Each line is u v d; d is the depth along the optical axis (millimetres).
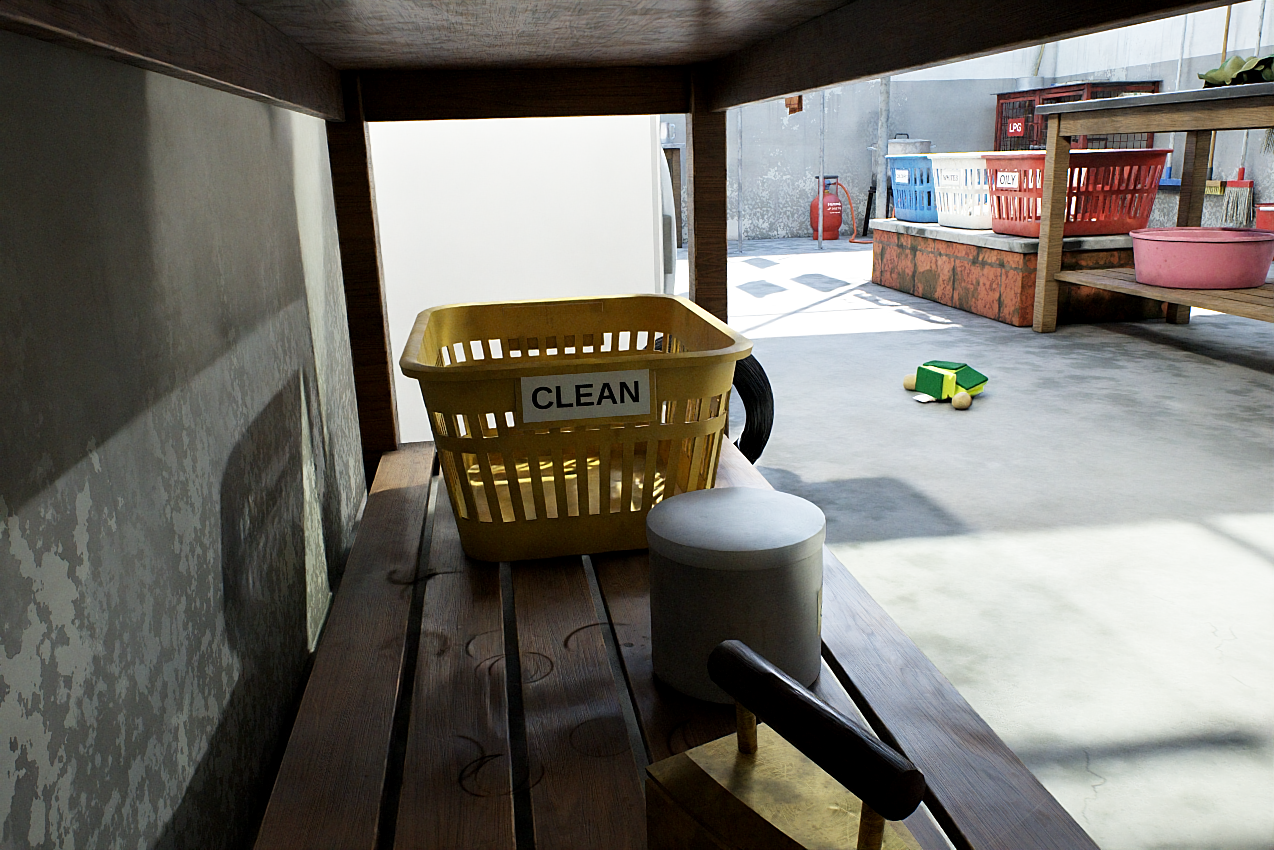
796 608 788
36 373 575
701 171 1515
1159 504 1712
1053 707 1106
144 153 790
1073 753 1022
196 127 943
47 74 620
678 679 814
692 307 1330
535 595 1017
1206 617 1303
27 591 545
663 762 583
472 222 1876
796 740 510
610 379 1023
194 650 823
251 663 999
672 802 566
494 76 1454
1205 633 1261
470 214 1871
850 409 2407
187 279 879
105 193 701
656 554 808
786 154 7136
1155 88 6205
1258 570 1439
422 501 1313
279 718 1099
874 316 3737
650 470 1075
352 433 1812
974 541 1578
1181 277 2809
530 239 1902
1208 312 3586
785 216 7254
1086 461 1956
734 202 7166
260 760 1006
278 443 1195
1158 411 2299
